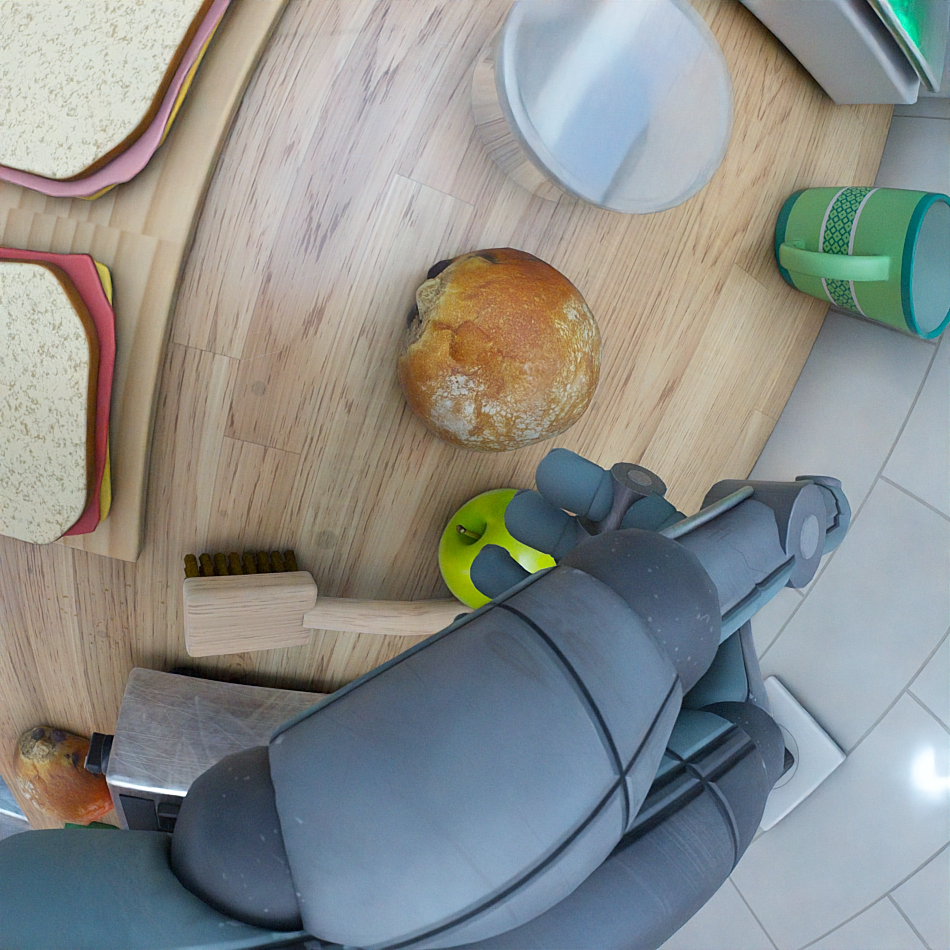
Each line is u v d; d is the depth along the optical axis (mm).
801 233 251
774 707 284
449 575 253
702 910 272
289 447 244
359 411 248
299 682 318
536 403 205
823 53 186
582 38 190
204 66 139
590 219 238
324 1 151
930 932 119
